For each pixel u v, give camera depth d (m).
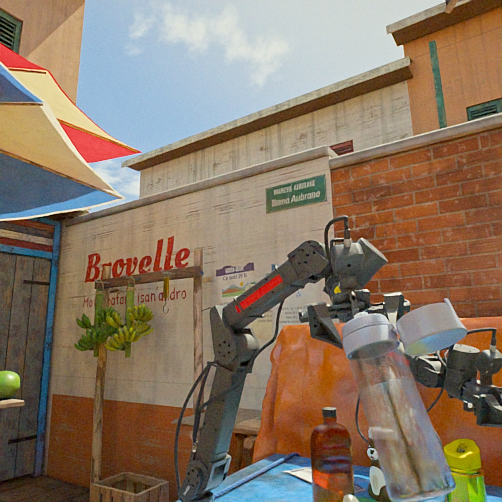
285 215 2.626
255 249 2.711
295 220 2.579
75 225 3.913
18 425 3.446
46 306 3.792
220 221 2.918
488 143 2.037
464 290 1.987
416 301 2.101
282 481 1.052
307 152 2.585
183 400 2.831
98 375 3.106
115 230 3.561
